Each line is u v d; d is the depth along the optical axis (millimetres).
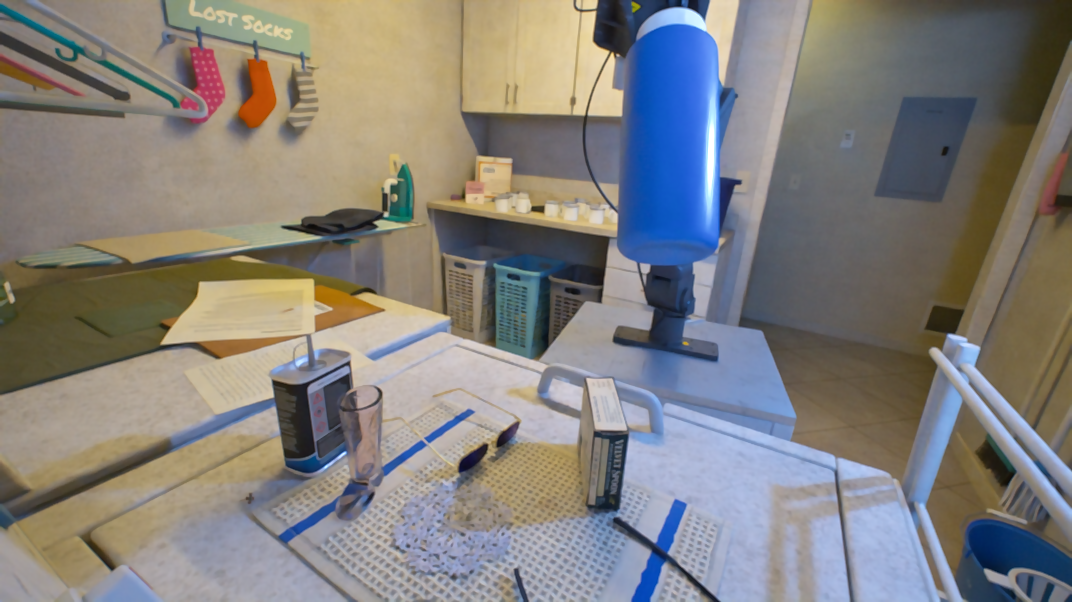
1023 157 2856
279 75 1827
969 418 2129
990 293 2020
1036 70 2740
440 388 633
